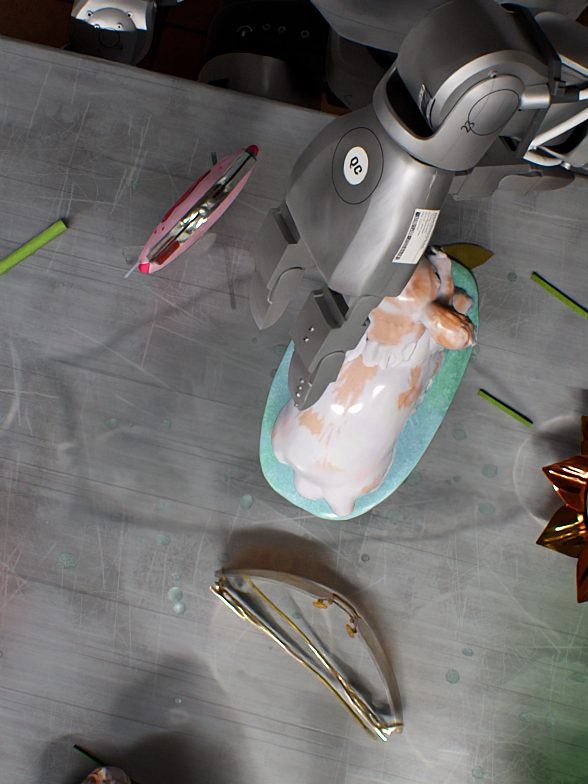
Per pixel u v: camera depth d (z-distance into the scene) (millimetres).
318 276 1085
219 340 1078
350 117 844
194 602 1050
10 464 1066
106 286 1085
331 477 1010
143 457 1066
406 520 1057
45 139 1103
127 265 1088
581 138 856
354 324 869
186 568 1053
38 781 1032
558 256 1086
